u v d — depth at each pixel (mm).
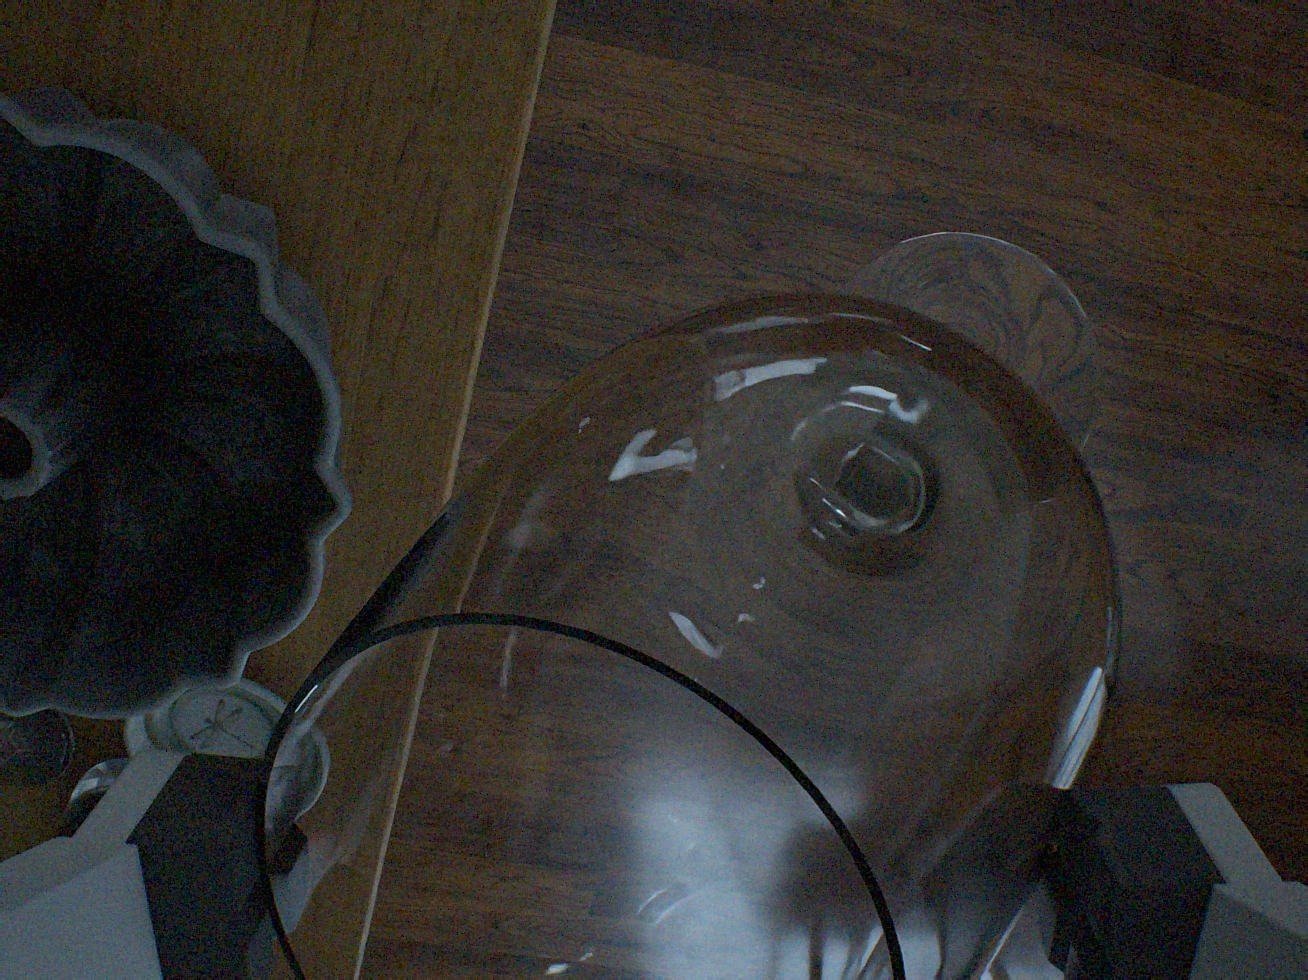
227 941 101
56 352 446
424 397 527
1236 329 1500
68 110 416
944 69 1354
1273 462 1592
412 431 534
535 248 1456
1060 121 1379
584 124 1387
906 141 1393
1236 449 1582
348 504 438
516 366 1528
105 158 462
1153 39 1332
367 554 564
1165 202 1423
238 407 521
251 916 105
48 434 428
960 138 1391
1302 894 87
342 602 577
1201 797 101
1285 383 1536
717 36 1340
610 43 1344
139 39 455
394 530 558
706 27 1335
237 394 516
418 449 538
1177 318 1494
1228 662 1754
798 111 1379
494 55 459
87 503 546
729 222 1441
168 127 472
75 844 98
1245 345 1511
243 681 571
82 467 537
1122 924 92
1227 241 1445
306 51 458
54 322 454
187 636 497
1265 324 1497
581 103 1376
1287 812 1910
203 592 518
